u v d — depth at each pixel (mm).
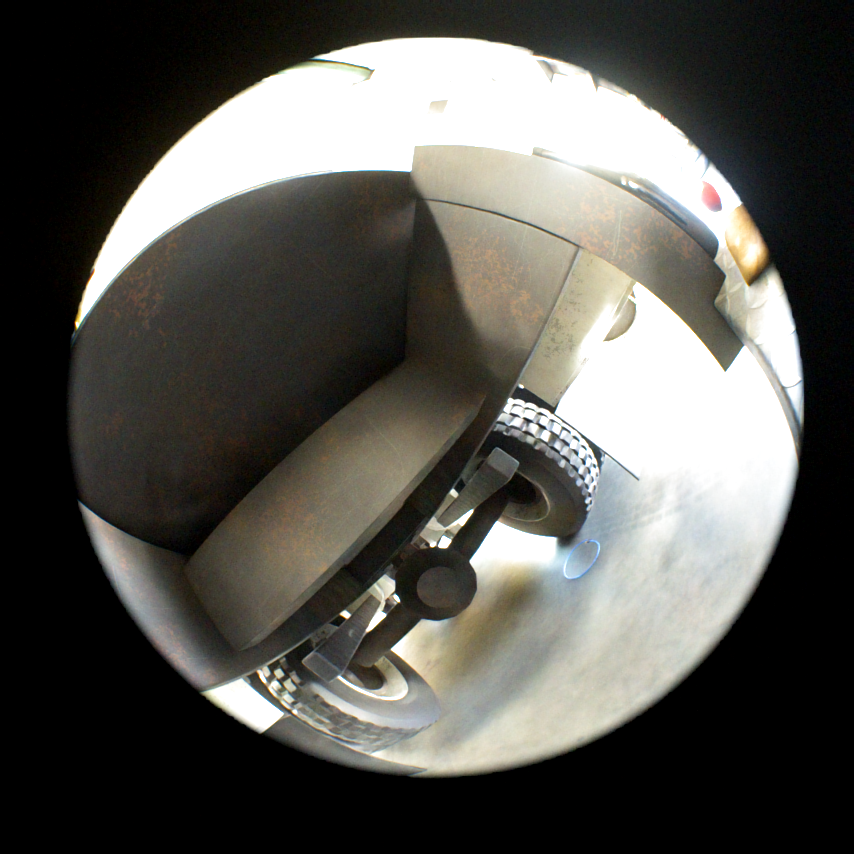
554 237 208
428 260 343
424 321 443
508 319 331
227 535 231
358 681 583
